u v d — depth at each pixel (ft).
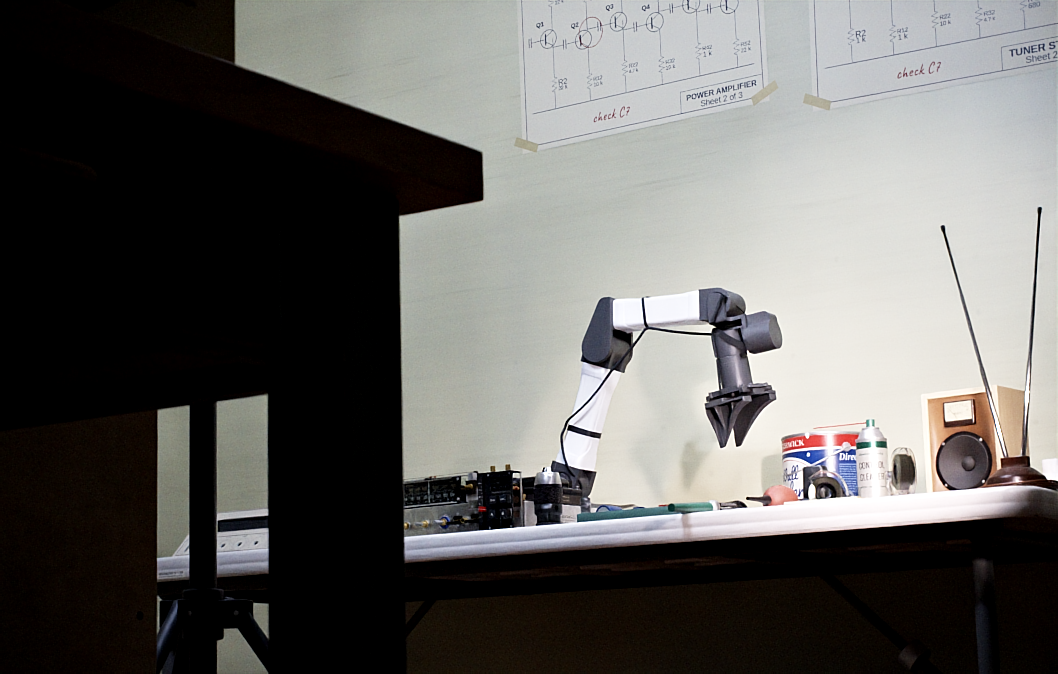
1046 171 12.730
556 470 12.901
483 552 11.535
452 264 15.129
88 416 4.163
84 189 3.048
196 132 3.417
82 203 3.142
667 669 13.718
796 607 13.266
